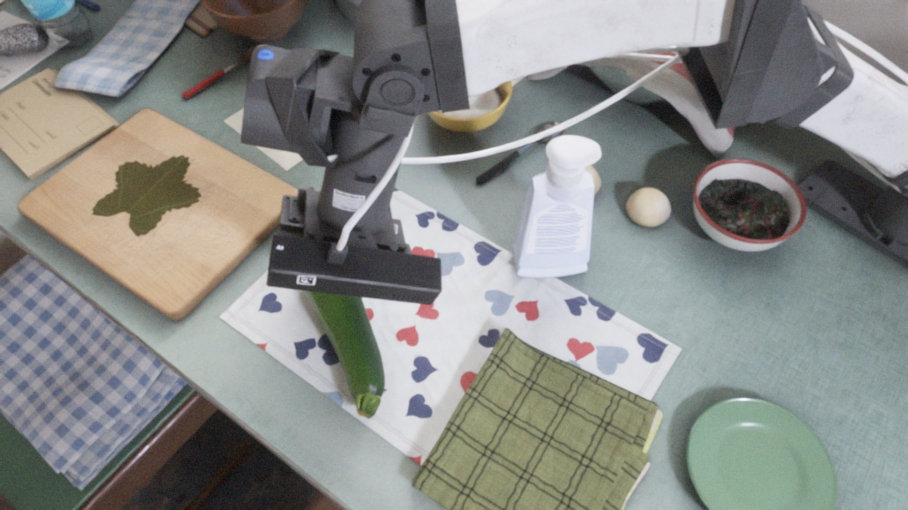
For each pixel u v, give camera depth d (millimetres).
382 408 562
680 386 568
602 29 392
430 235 667
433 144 743
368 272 444
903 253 630
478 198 696
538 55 405
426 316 613
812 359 580
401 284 449
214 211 674
